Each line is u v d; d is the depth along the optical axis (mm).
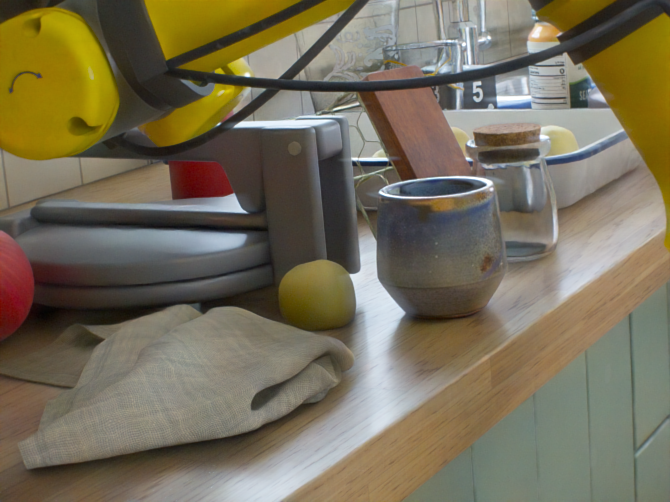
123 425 649
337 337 821
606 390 1046
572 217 1082
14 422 718
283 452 646
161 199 1315
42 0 724
